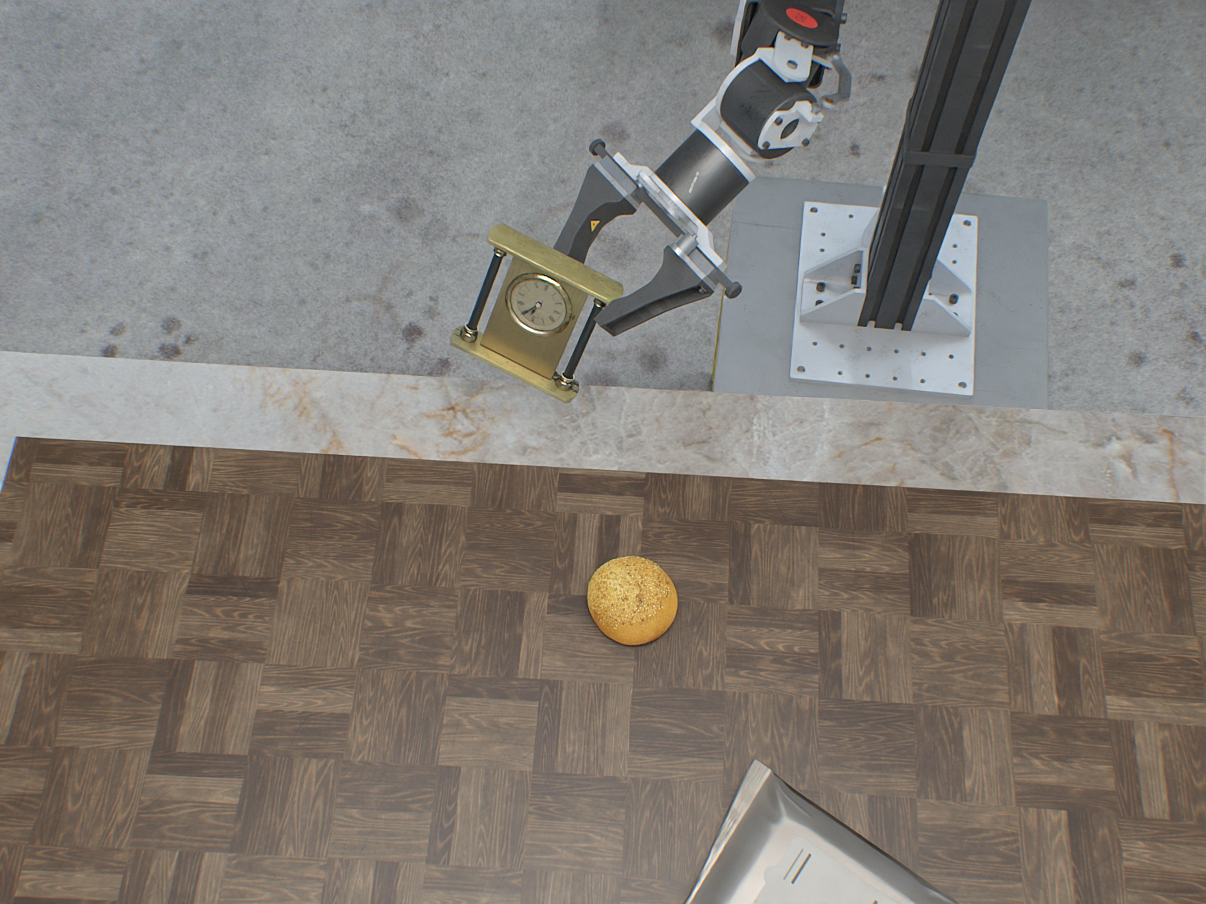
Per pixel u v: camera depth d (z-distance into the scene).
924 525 1.255
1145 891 1.125
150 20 2.482
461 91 2.417
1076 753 1.170
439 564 1.243
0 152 2.365
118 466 1.286
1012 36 1.233
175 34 2.469
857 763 1.167
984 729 1.178
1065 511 1.260
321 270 2.268
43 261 2.277
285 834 1.147
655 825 1.147
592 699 1.191
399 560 1.245
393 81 2.427
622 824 1.147
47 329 2.224
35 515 1.266
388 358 2.199
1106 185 2.323
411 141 2.374
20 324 2.228
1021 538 1.250
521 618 1.221
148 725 1.186
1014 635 1.212
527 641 1.213
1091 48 2.440
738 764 1.167
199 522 1.262
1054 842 1.140
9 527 1.262
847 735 1.177
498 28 2.474
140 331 2.222
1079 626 1.215
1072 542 1.248
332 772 1.167
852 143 2.365
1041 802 1.153
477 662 1.205
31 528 1.261
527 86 2.421
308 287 2.255
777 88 1.053
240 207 2.319
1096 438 1.294
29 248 2.287
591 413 1.309
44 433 1.304
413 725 1.183
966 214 1.732
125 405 1.316
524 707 1.188
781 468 1.283
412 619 1.222
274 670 1.204
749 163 2.350
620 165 1.118
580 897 1.124
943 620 1.218
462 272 2.265
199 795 1.161
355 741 1.178
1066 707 1.186
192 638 1.217
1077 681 1.195
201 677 1.202
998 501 1.265
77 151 2.366
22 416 1.311
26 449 1.294
